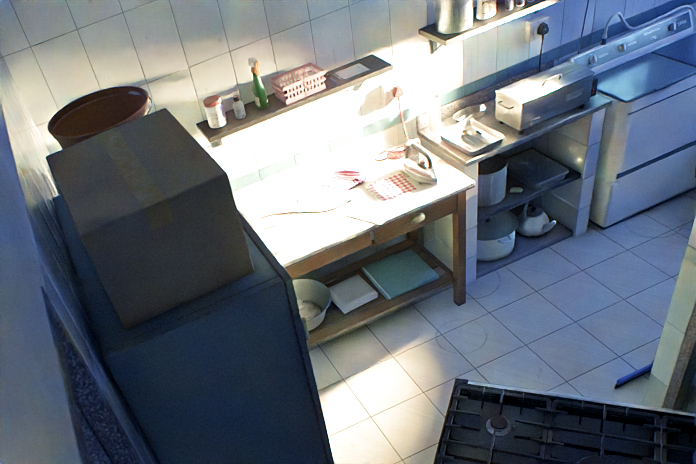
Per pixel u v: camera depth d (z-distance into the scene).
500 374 3.307
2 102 1.653
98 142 1.459
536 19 3.391
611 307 3.450
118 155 1.387
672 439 1.892
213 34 2.888
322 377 3.572
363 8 3.056
